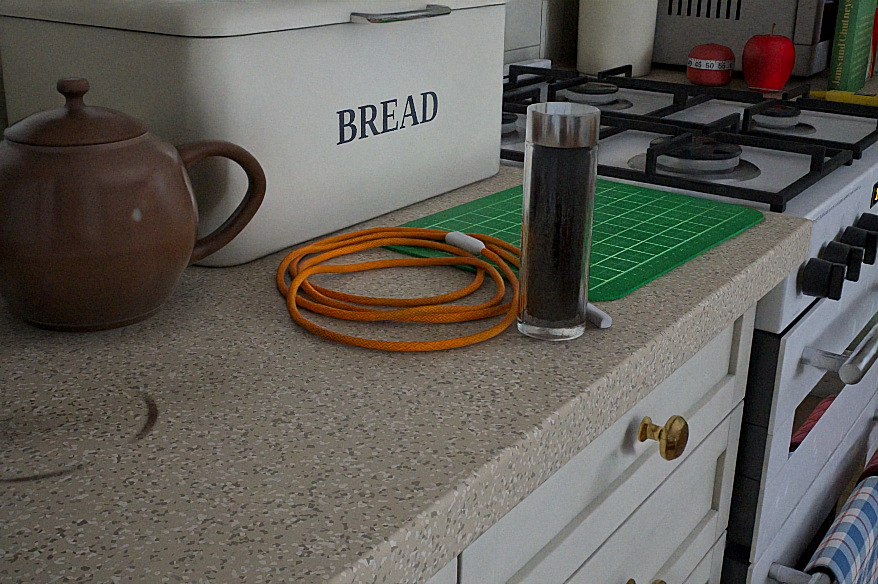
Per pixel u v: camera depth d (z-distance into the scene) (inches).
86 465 19.73
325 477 19.49
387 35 33.81
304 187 32.08
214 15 28.28
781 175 43.97
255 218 30.60
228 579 16.51
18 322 26.27
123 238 24.35
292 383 23.26
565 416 22.39
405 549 18.01
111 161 24.36
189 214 26.03
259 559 17.03
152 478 19.34
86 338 25.40
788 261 34.74
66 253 23.96
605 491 30.37
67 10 30.68
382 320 26.85
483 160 40.20
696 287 29.62
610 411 24.45
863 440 57.01
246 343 25.30
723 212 36.54
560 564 28.10
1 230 24.05
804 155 47.66
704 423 36.17
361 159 34.07
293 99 30.85
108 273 24.48
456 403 22.48
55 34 31.23
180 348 24.94
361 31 32.71
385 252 32.05
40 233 23.83
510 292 28.96
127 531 17.70
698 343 28.75
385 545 17.54
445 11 34.11
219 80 28.58
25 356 24.34
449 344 25.05
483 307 27.30
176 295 28.26
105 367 23.86
